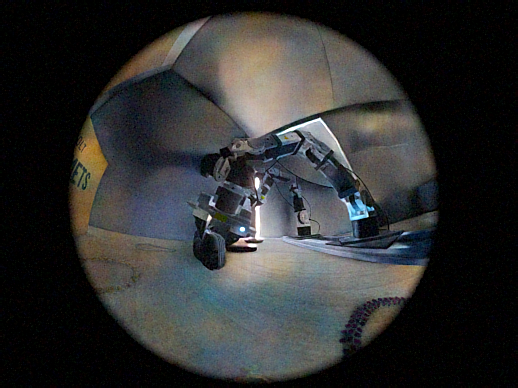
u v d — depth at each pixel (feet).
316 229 2.826
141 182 1.240
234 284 0.493
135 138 1.032
